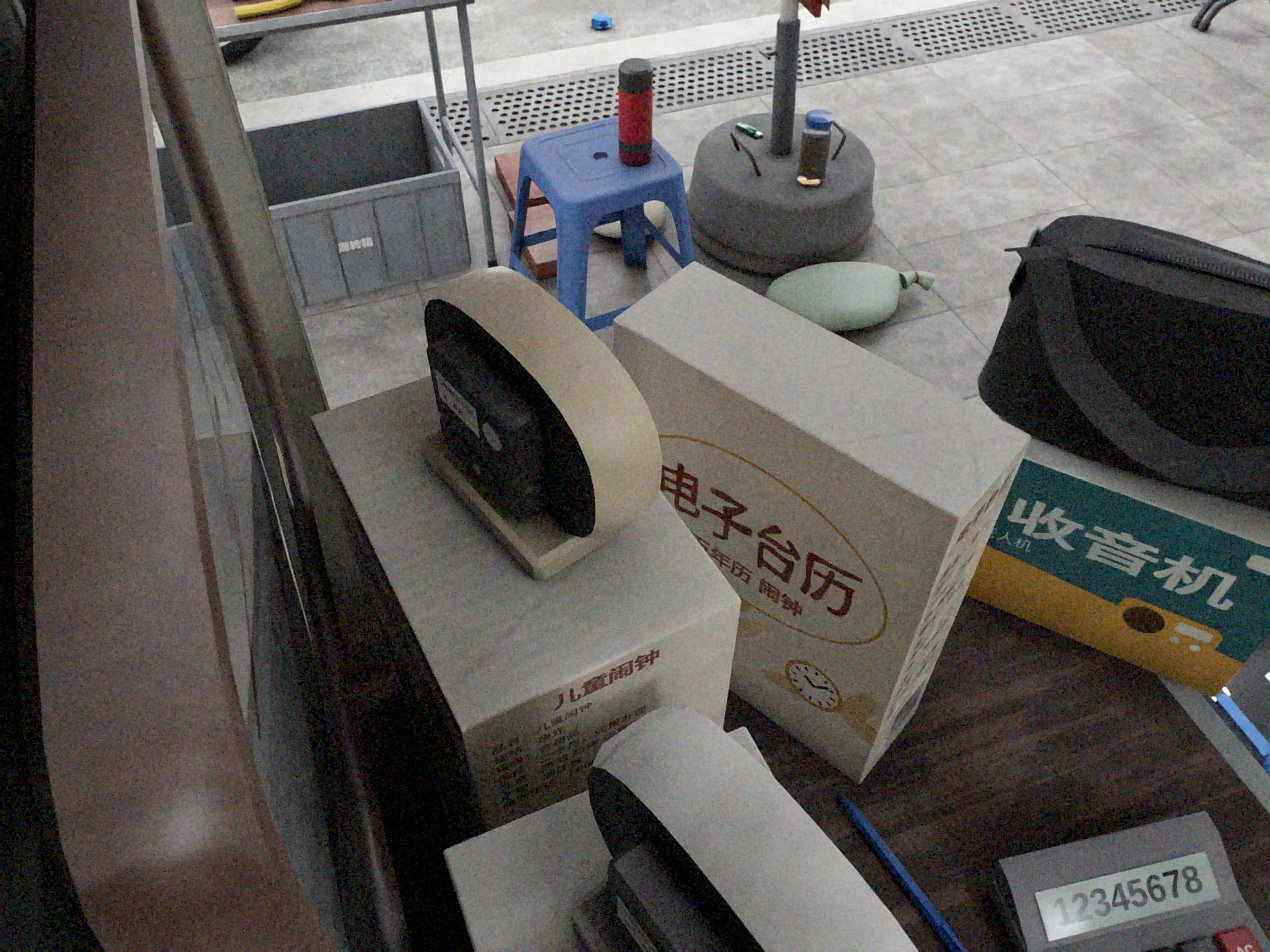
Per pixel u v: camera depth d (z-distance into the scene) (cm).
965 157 296.6
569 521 41.9
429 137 260.7
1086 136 304.7
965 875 62.4
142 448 17.3
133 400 18.0
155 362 18.9
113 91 25.2
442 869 62.4
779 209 244.9
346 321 246.2
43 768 14.2
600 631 41.3
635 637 41.2
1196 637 67.7
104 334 19.1
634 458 38.4
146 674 14.8
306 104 313.6
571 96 319.1
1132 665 72.3
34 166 22.8
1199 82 326.9
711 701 47.7
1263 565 61.4
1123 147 300.8
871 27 350.8
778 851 26.2
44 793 14.3
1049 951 58.2
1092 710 69.9
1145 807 65.4
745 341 53.9
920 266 262.1
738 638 65.7
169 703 14.6
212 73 47.5
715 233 257.5
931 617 53.9
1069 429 63.9
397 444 48.1
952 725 69.1
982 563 73.0
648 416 38.6
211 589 16.2
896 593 52.2
